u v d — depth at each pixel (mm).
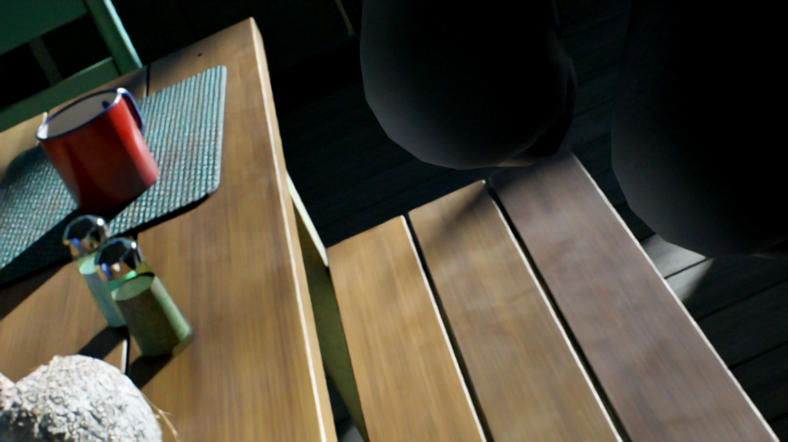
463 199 1652
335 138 3266
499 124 86
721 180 76
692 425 1124
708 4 76
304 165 3198
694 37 76
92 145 1196
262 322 935
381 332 1459
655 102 78
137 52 3375
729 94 75
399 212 2782
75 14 1886
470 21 84
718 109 75
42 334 1065
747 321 1999
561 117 92
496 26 84
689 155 76
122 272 916
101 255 918
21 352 1051
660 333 1254
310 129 3382
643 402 1177
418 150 89
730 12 76
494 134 86
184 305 1007
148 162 1238
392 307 1495
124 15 3333
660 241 2289
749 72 75
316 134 3337
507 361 1316
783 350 1906
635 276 1354
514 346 1334
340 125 3325
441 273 1517
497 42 84
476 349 1356
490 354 1339
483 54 84
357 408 1727
